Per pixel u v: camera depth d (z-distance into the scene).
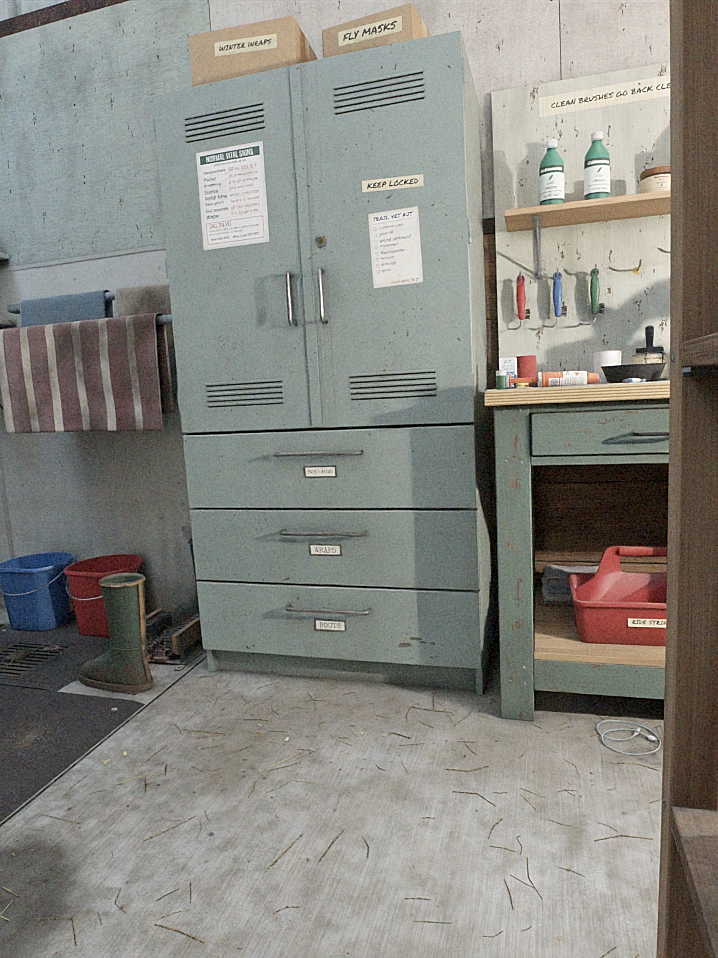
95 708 1.855
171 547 2.591
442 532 1.771
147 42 2.304
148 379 2.170
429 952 0.996
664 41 1.851
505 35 1.969
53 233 2.536
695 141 0.437
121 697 1.938
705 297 0.450
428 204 1.650
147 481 2.576
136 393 2.198
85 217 2.484
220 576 1.994
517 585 1.630
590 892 1.097
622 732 1.596
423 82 1.605
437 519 1.770
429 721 1.706
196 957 1.008
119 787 1.478
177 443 2.510
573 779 1.418
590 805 1.327
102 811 1.392
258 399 1.867
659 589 1.721
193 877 1.184
